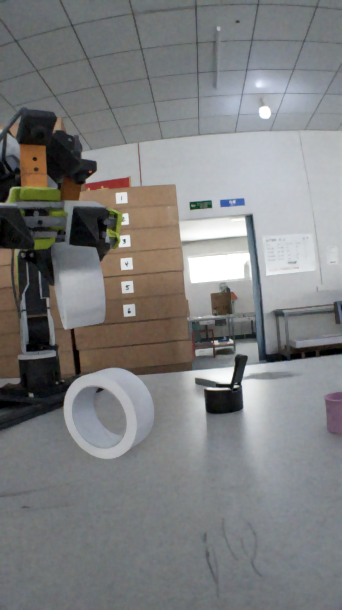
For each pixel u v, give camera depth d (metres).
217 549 0.237
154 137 5.762
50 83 3.822
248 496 0.315
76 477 0.388
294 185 5.762
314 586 0.177
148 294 1.995
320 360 1.014
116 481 0.375
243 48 3.526
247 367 1.052
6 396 0.750
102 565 0.224
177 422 0.585
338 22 2.937
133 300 1.973
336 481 0.313
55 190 0.369
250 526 0.263
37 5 2.482
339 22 2.934
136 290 1.988
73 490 0.354
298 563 0.205
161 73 3.964
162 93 4.434
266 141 5.787
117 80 4.007
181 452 0.450
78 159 0.465
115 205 1.985
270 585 0.187
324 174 5.731
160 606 0.179
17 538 0.255
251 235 5.958
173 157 5.876
